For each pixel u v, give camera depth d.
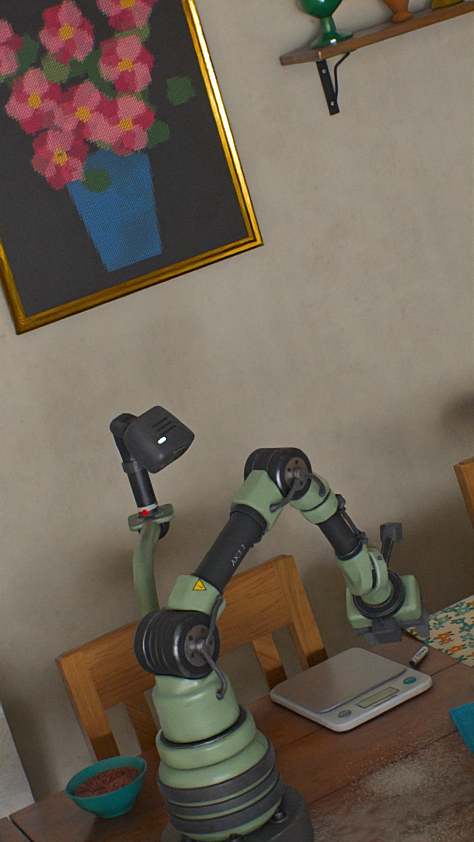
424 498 3.520
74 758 3.277
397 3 3.265
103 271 3.191
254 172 3.296
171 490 3.298
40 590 3.214
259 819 2.119
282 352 3.359
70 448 3.208
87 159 3.155
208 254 3.260
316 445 3.410
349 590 2.440
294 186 3.332
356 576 2.337
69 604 3.240
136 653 2.117
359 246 3.401
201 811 2.103
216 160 3.256
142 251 3.217
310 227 3.355
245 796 2.103
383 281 3.430
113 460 3.244
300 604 2.709
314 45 3.228
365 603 2.422
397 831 2.132
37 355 3.164
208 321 3.291
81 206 3.160
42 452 3.188
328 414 3.413
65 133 3.134
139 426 2.392
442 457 3.527
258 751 2.124
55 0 3.099
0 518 3.169
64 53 3.117
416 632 2.678
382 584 2.349
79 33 3.124
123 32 3.156
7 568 3.184
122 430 2.429
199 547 3.333
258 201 3.306
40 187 3.126
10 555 3.184
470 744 2.289
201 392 3.301
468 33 3.448
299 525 3.414
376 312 3.431
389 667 2.552
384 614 2.392
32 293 3.141
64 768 3.271
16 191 3.109
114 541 3.262
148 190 3.208
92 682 2.574
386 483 3.481
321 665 2.629
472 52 3.456
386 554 2.445
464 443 3.544
